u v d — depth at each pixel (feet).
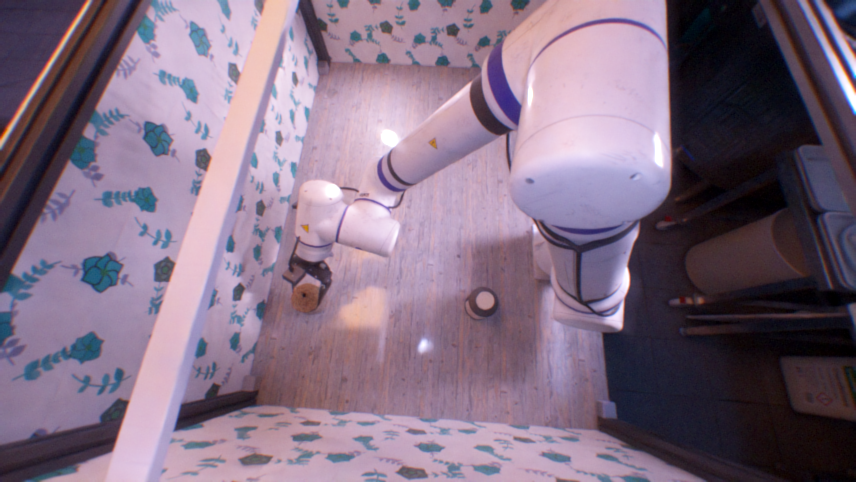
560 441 2.436
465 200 3.705
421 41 4.078
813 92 1.374
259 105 1.199
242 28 2.636
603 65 0.839
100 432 1.529
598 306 2.145
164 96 1.926
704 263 5.879
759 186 4.747
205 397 2.459
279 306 3.302
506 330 3.205
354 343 3.172
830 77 1.313
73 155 1.455
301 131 3.923
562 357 3.113
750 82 4.550
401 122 4.093
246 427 2.218
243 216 2.823
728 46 4.789
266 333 3.211
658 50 0.882
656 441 2.176
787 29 1.501
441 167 2.002
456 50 4.168
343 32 4.029
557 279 2.165
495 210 3.659
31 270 1.323
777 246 5.608
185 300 0.945
